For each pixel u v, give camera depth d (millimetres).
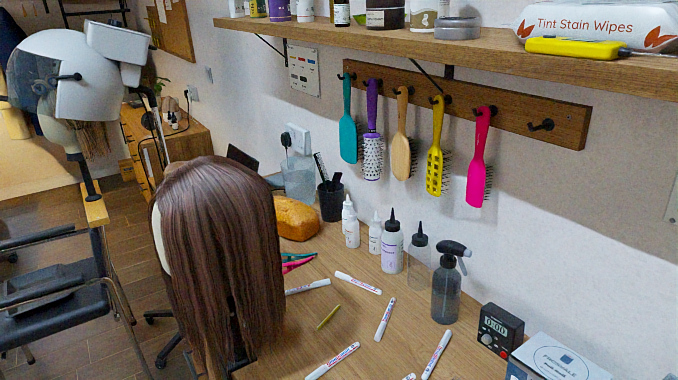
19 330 1604
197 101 2770
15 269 2832
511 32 703
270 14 1139
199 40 2377
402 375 835
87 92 1480
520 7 730
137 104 3287
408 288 1070
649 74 410
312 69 1384
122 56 1565
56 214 3527
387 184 1205
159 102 3148
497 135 842
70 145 1630
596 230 720
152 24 3255
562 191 755
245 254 711
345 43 827
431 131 998
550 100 713
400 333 935
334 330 952
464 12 831
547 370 713
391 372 843
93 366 2059
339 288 1082
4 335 1583
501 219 889
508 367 754
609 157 671
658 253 646
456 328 940
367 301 1034
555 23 514
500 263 924
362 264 1170
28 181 3902
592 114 675
